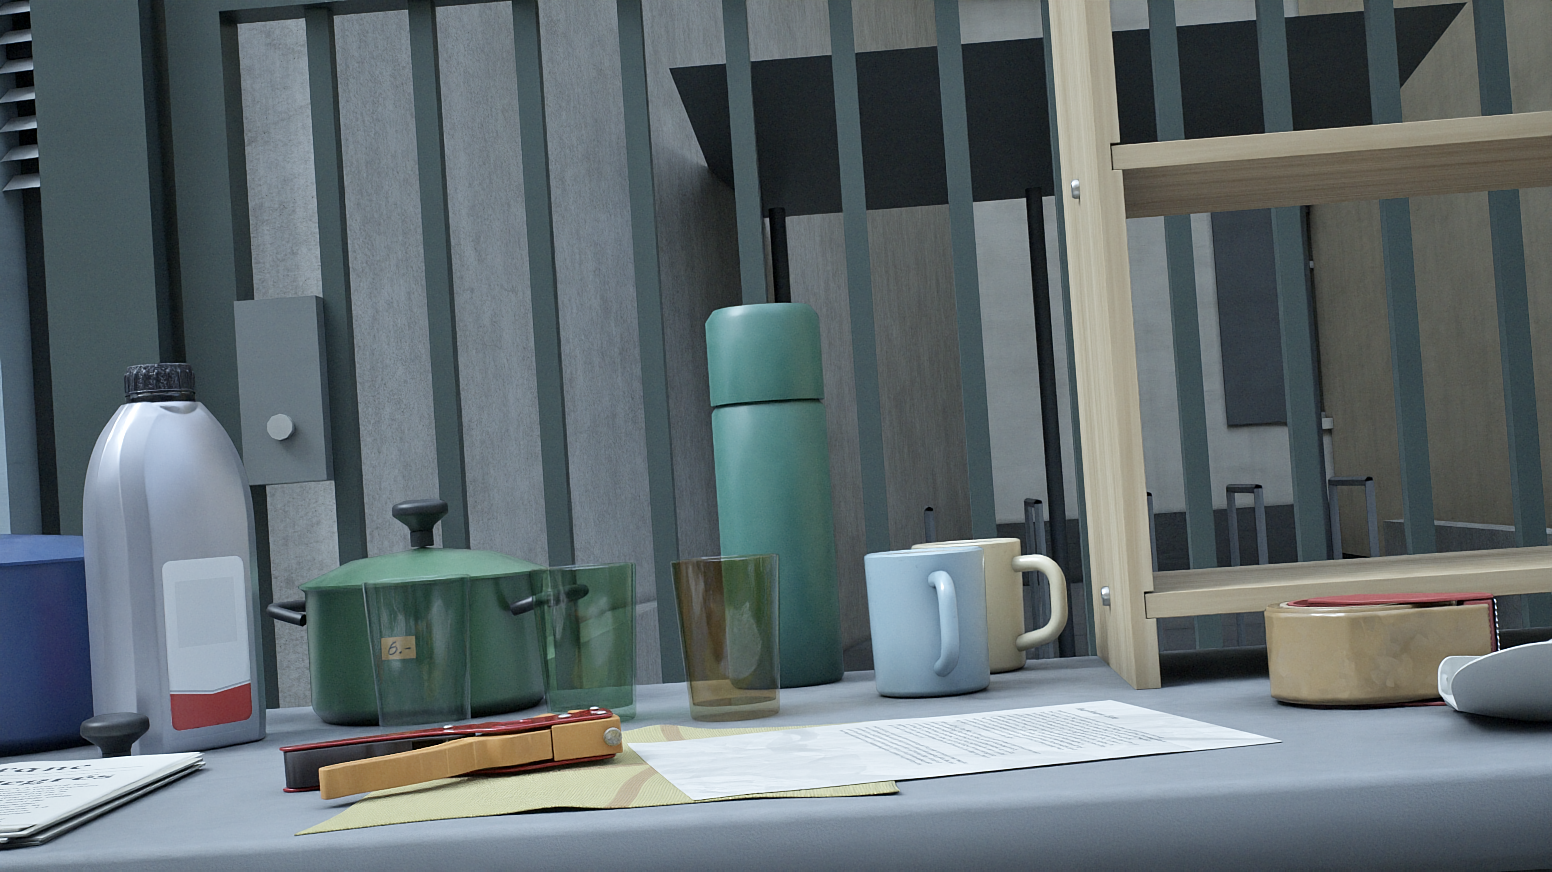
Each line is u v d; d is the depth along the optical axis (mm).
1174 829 814
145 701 1168
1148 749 914
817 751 989
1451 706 977
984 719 1077
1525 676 876
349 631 1270
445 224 2151
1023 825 818
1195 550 2090
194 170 2147
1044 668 1341
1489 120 1170
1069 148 1346
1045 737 982
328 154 2156
